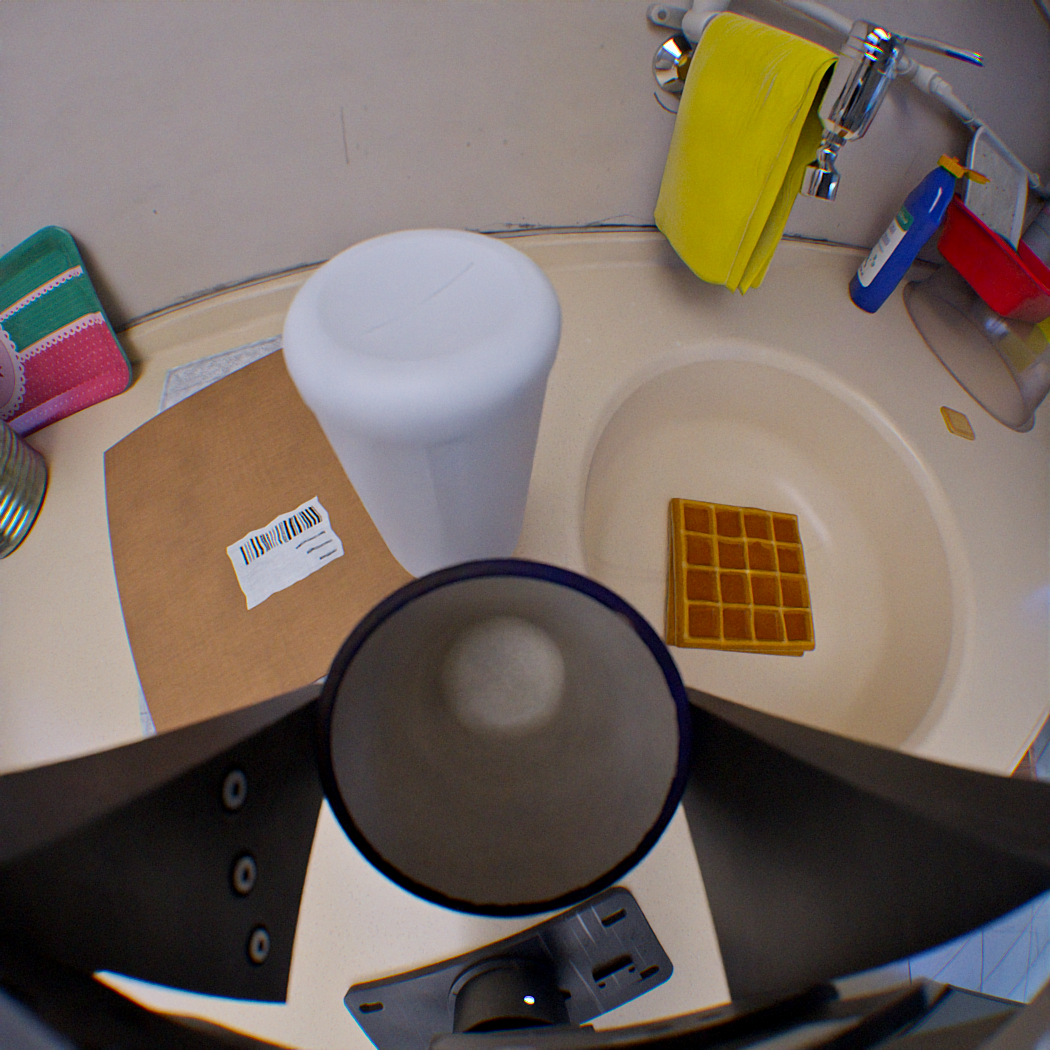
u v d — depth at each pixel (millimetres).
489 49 232
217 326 346
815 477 496
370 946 170
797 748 54
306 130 245
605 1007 156
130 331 306
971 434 408
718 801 70
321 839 197
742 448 519
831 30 219
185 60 148
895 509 415
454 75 245
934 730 255
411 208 342
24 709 180
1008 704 262
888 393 419
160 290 301
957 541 341
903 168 387
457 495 118
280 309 363
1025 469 414
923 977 611
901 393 424
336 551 268
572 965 170
